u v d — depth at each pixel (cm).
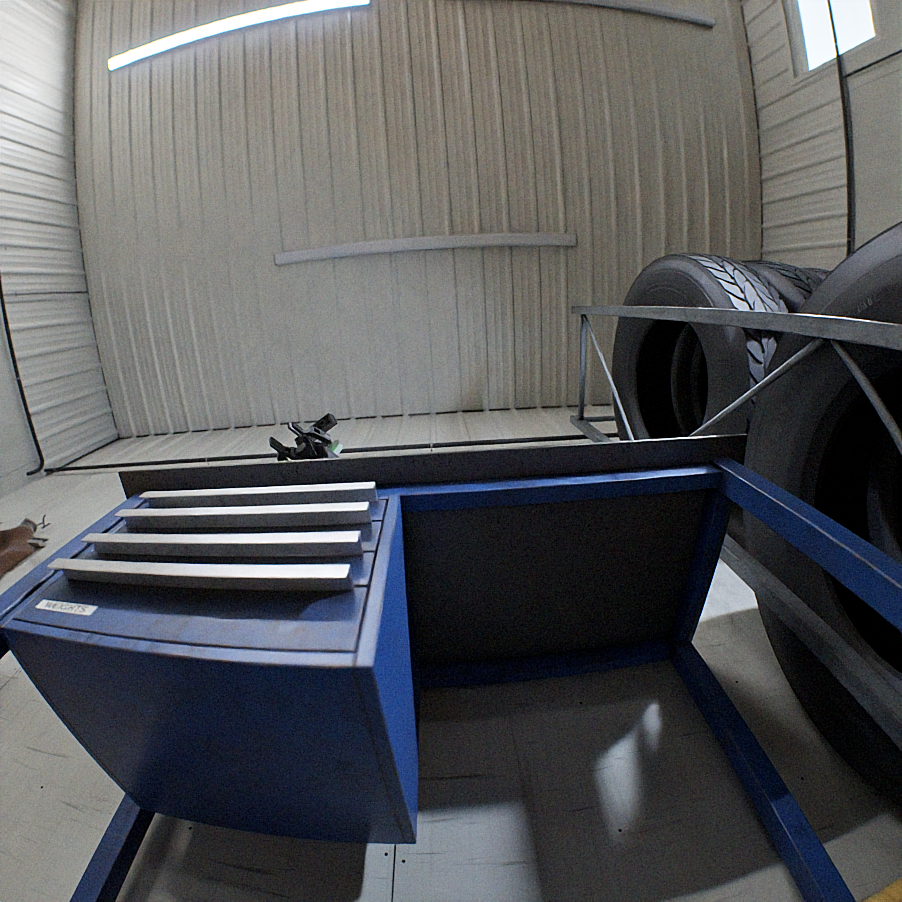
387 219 292.8
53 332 269.5
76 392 299.4
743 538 134.4
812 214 226.7
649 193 281.3
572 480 68.6
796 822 39.4
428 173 280.8
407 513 74.7
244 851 52.6
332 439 298.8
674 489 67.7
